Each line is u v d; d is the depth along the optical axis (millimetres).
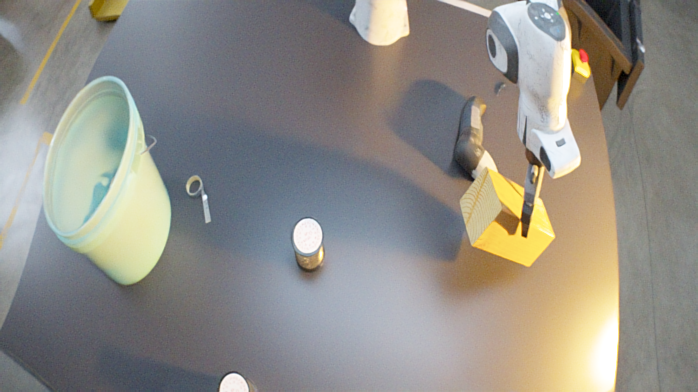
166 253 827
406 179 911
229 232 852
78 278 784
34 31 2412
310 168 918
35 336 696
